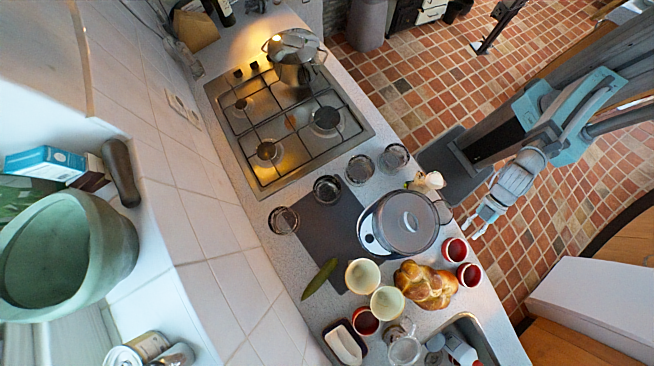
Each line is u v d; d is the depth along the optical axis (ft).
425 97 5.737
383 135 2.276
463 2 6.434
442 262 1.971
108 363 0.553
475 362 1.579
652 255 3.484
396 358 1.470
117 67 0.992
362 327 1.807
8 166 0.566
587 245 4.657
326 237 2.034
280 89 2.412
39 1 0.725
